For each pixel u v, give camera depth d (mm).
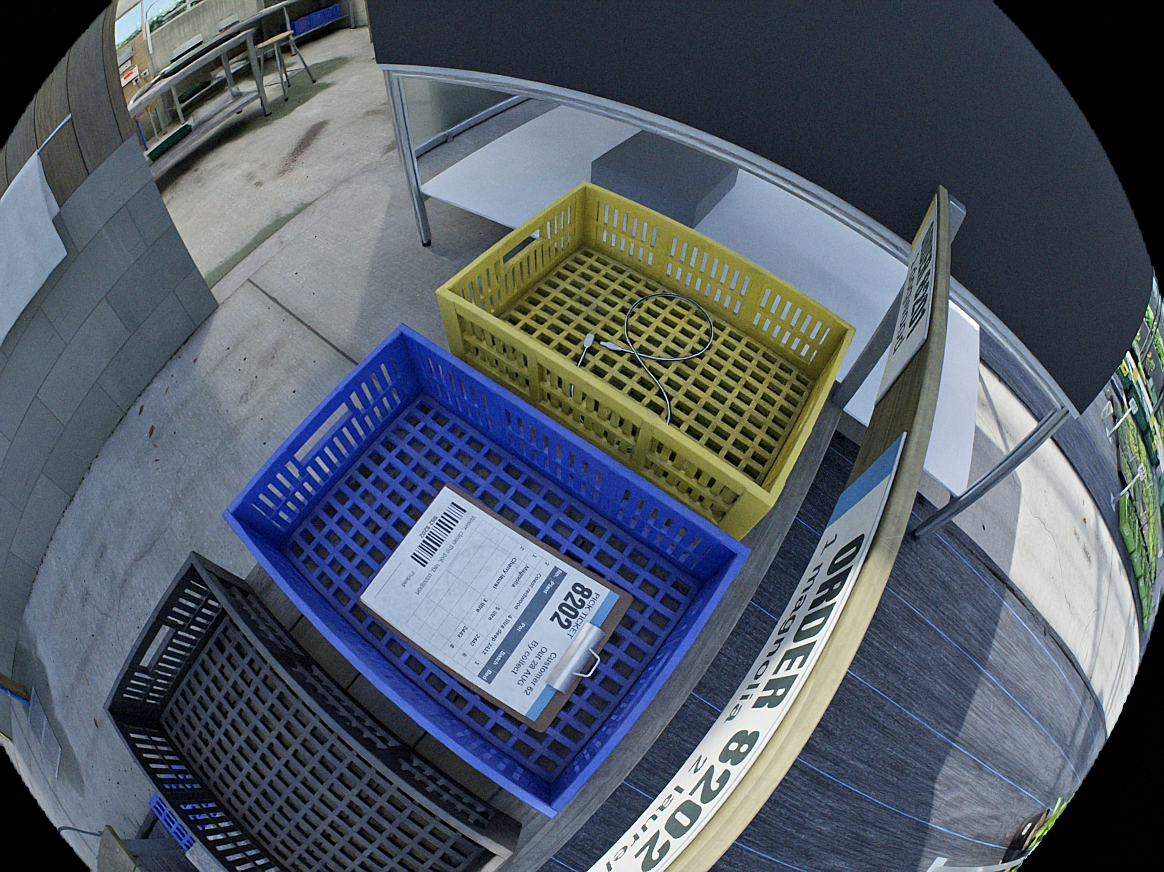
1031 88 178
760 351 899
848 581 239
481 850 525
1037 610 988
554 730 617
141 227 1068
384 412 803
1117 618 794
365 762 588
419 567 718
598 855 838
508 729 617
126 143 790
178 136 2083
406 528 767
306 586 660
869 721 941
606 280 974
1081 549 1054
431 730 482
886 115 487
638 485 613
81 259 884
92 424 1232
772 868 773
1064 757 561
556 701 634
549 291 961
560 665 651
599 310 954
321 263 1647
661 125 807
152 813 719
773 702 227
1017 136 299
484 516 754
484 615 688
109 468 1272
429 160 1944
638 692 556
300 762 577
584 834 867
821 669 208
